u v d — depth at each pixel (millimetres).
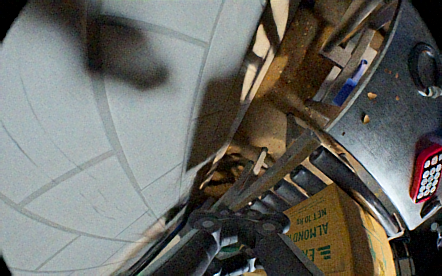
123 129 163
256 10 197
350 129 132
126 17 67
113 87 112
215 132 570
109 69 94
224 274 54
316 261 103
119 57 94
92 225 177
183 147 389
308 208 205
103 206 194
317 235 137
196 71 220
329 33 320
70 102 73
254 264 62
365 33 121
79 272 149
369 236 90
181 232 796
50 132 63
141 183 292
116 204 234
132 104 153
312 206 197
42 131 53
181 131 321
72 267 121
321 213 162
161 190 434
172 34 126
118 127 152
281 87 622
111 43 76
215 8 133
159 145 274
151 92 169
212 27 163
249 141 939
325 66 423
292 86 583
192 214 76
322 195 189
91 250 194
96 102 103
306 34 392
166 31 116
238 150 1045
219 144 779
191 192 994
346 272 55
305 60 470
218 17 154
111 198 209
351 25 82
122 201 251
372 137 110
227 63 283
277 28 350
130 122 168
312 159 205
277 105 689
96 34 57
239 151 1044
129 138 184
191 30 141
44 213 64
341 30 113
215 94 344
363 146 125
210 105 363
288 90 607
